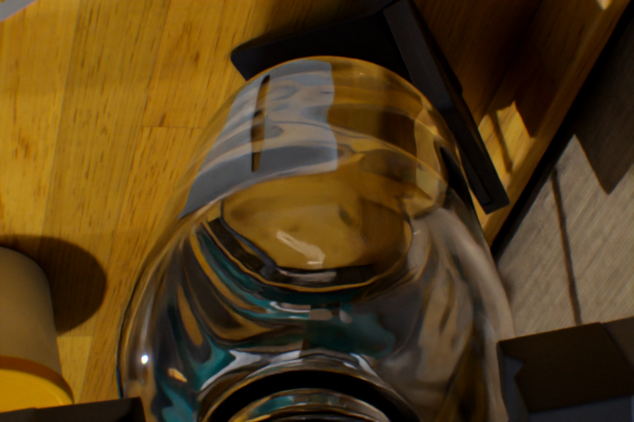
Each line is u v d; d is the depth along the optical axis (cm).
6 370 54.8
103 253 63.1
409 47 49.2
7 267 59.8
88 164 57.6
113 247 62.9
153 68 53.7
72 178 58.1
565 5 53.9
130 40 52.1
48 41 51.0
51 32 50.6
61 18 50.2
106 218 61.0
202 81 55.1
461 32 56.6
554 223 59.3
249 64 54.3
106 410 10.0
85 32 51.1
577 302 57.2
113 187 59.3
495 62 58.8
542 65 55.9
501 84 59.7
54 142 55.9
